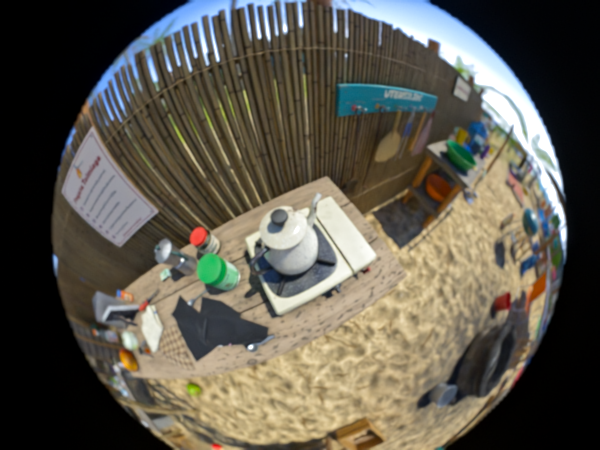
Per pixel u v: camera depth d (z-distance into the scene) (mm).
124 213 314
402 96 527
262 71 294
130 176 274
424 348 913
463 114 909
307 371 939
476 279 1121
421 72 422
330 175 856
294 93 406
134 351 291
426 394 626
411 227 1507
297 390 848
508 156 3468
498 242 1278
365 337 1054
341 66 358
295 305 410
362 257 461
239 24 122
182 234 607
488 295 979
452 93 579
